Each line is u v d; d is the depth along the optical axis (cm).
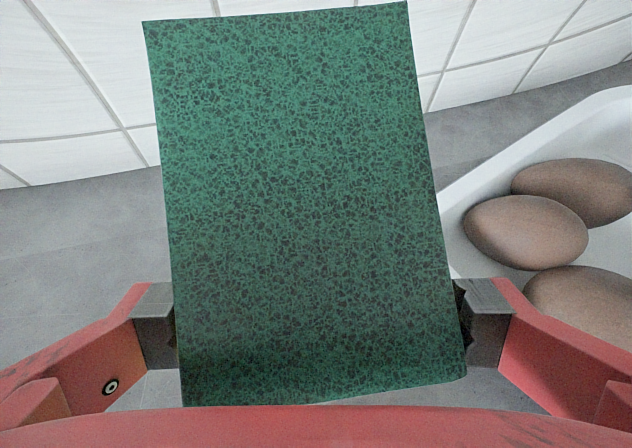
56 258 31.1
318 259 8.8
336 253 8.8
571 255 25.9
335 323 8.7
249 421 5.2
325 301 8.7
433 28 30.3
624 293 23.9
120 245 31.7
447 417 5.2
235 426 5.1
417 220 9.1
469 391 26.4
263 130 9.1
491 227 27.5
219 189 8.8
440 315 8.8
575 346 7.5
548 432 5.1
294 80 9.2
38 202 33.6
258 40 9.3
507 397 26.3
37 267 30.7
